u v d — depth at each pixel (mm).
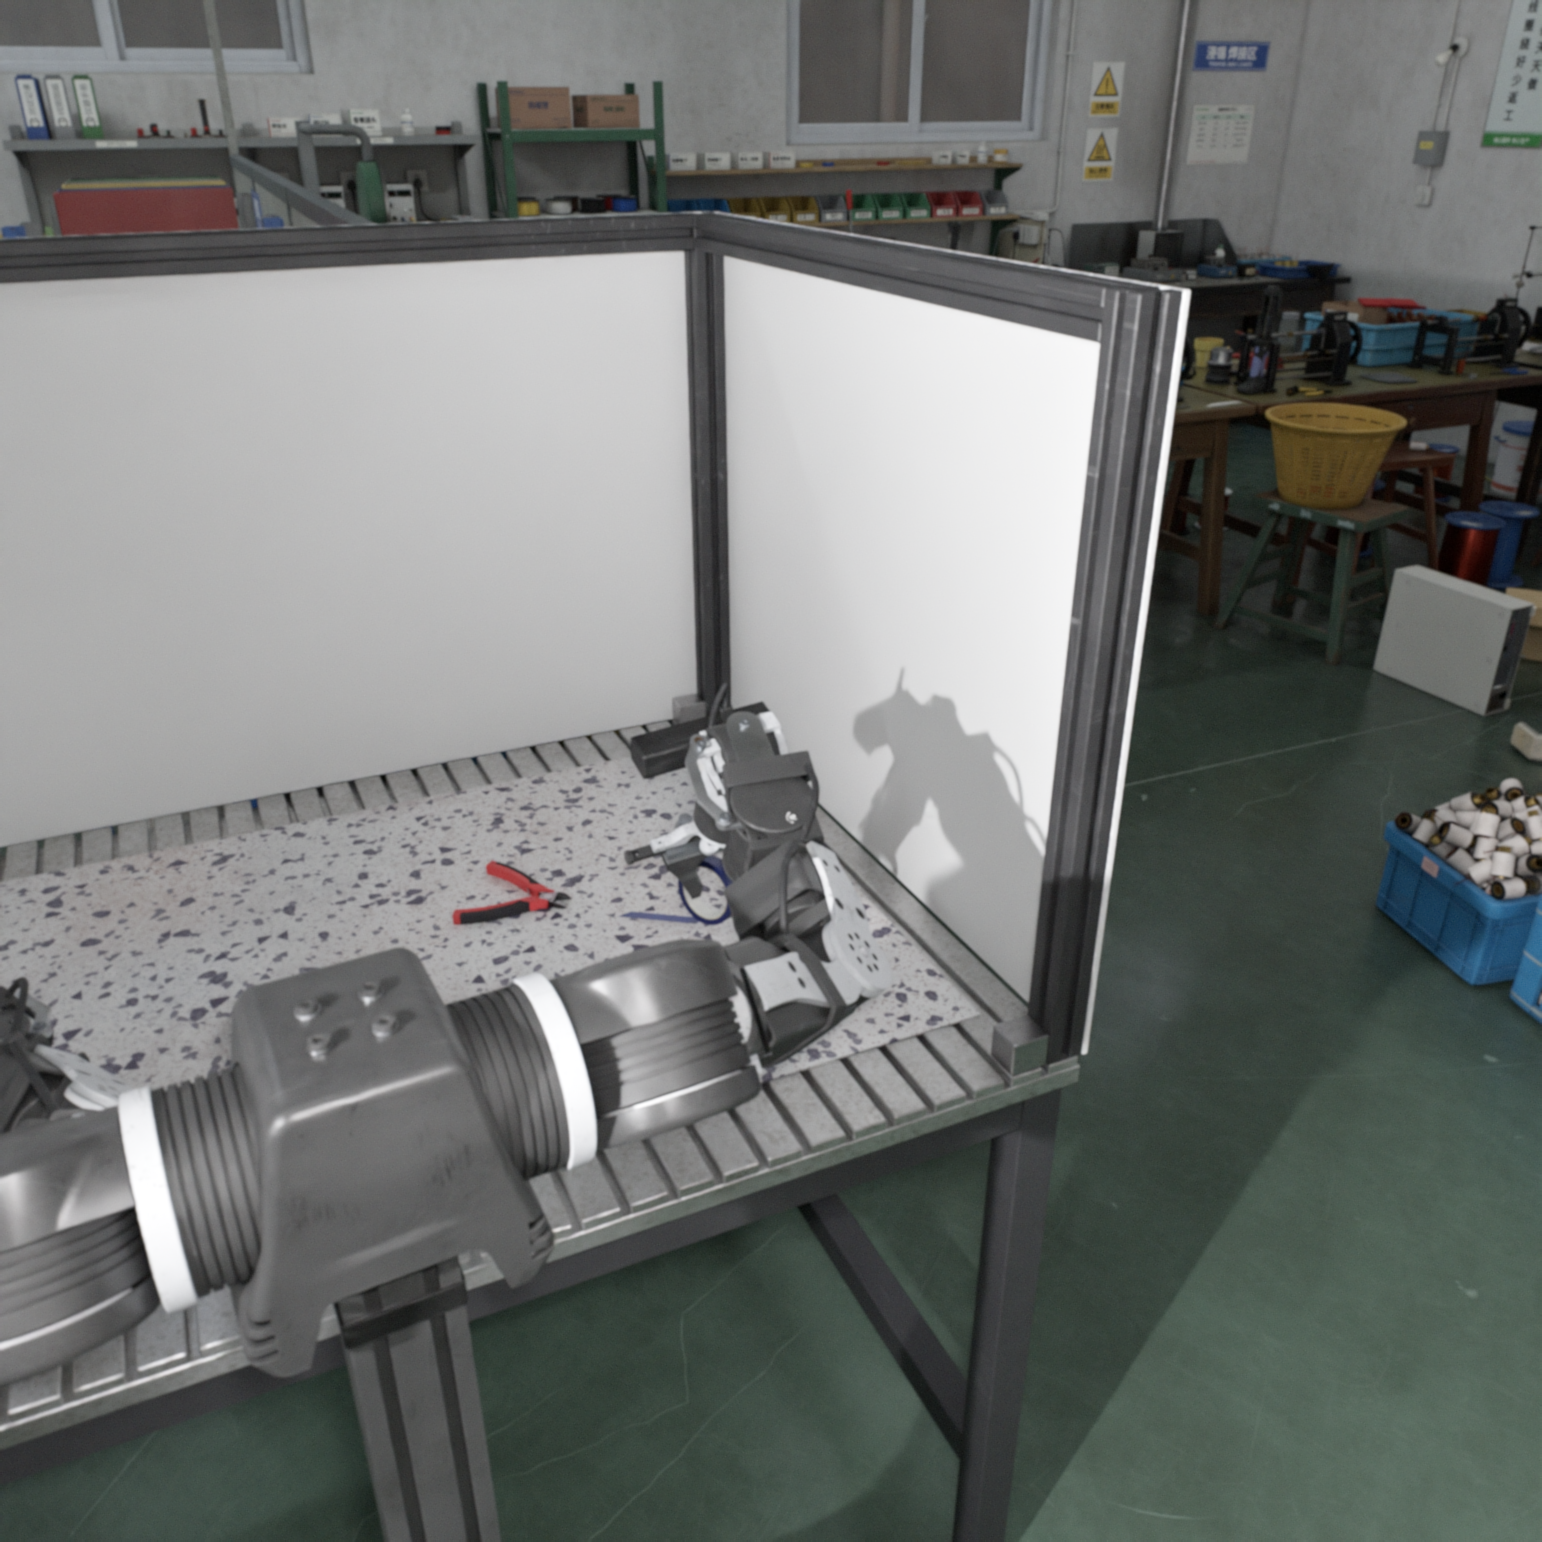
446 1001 1329
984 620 1264
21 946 1420
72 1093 779
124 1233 582
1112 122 6940
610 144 6016
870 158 6471
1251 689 4053
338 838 1626
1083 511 1031
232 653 1637
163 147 4975
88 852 1603
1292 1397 1836
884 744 1506
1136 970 2742
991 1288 1398
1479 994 2663
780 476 1624
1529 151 6108
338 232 1458
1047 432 1118
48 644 1544
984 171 6775
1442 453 4598
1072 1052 1245
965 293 1123
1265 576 4529
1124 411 965
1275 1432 1788
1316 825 3289
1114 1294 1997
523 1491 1717
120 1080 847
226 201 2301
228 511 1567
